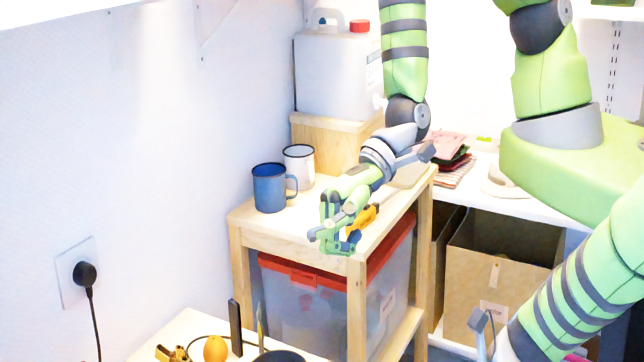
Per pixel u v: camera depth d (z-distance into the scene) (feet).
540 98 3.725
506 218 6.606
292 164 4.897
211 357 3.687
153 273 4.060
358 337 4.320
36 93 3.108
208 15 4.231
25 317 3.216
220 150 4.547
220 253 4.711
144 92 3.780
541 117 3.755
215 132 4.466
